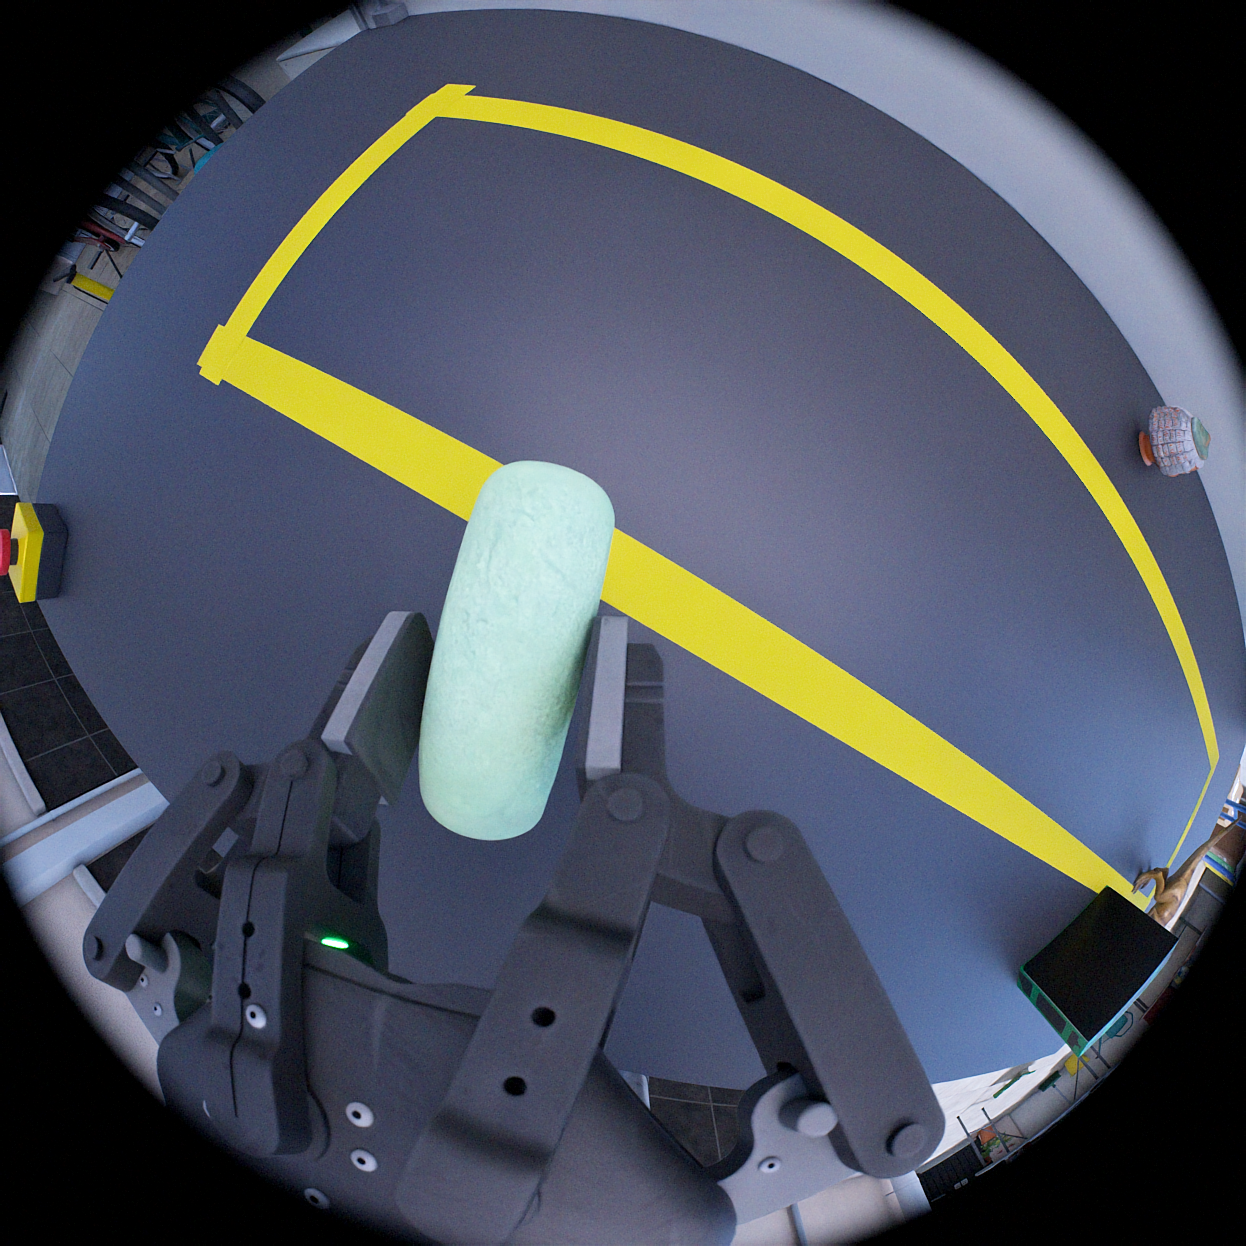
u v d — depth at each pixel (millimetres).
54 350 786
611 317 198
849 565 210
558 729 95
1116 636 216
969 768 222
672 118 180
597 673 82
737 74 172
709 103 178
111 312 179
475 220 190
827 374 201
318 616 211
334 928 51
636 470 206
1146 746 228
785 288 196
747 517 208
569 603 90
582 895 52
